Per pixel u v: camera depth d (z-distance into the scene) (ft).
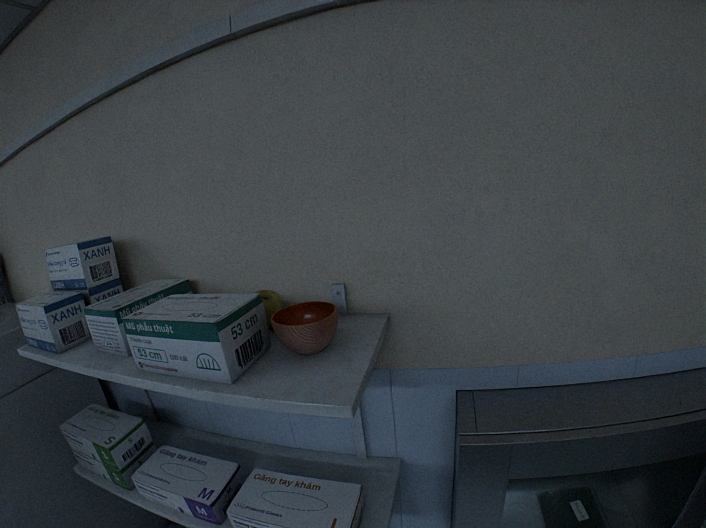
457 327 1.926
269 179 1.980
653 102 1.346
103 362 1.595
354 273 1.996
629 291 1.622
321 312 1.734
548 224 1.666
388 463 2.210
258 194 2.020
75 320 1.869
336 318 1.562
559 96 1.488
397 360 2.069
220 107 1.941
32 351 1.767
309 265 2.052
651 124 1.381
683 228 1.453
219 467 1.990
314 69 1.755
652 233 1.516
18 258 3.006
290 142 1.894
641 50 1.289
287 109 1.849
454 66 1.584
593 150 1.509
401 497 2.363
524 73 1.504
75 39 2.097
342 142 1.826
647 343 1.653
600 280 1.656
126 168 2.236
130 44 1.983
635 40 1.284
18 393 1.937
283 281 2.122
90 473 2.050
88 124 2.247
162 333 1.372
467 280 1.847
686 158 1.361
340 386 1.269
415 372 2.055
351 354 1.526
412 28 1.578
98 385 2.775
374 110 1.741
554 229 1.663
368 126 1.771
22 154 2.591
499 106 1.582
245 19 1.688
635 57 1.311
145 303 1.806
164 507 1.823
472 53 1.543
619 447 1.356
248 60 1.825
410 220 1.844
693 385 1.457
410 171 1.779
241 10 1.678
